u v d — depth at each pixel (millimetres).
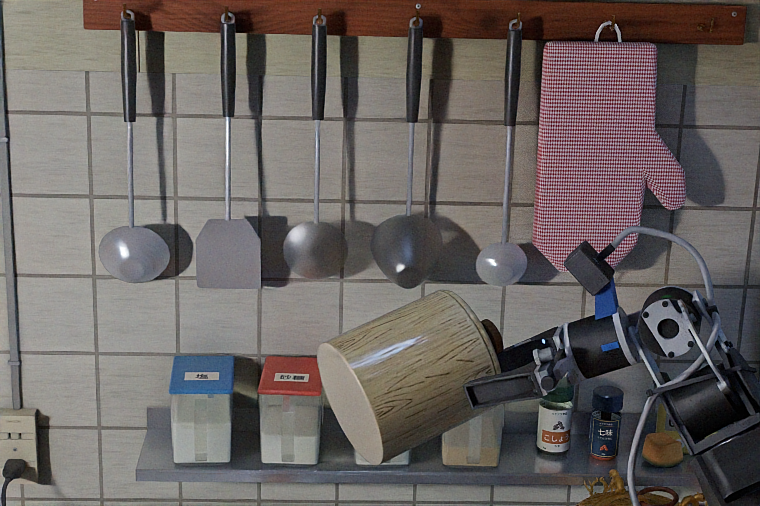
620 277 1667
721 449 1189
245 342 1674
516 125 1606
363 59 1575
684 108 1607
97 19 1534
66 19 1549
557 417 1643
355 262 1649
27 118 1581
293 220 1630
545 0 1556
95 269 1639
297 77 1579
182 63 1569
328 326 1672
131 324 1661
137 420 1699
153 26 1539
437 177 1621
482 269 1605
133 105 1535
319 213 1628
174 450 1597
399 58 1577
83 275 1640
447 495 1747
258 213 1626
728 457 1187
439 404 1277
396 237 1582
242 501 1738
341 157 1609
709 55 1590
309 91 1584
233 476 1601
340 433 1706
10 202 1610
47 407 1690
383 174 1617
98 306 1653
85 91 1574
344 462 1627
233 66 1528
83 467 1716
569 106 1552
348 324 1672
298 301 1661
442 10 1546
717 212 1647
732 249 1662
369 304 1665
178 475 1598
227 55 1522
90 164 1600
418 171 1618
